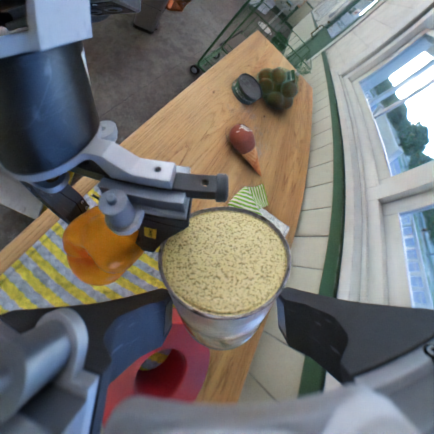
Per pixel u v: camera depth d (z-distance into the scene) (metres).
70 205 0.091
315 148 0.667
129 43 1.376
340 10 1.966
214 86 0.516
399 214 0.240
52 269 0.101
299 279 0.249
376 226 0.244
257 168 0.406
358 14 1.387
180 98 0.423
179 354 0.077
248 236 0.081
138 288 0.142
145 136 0.320
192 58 1.723
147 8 1.359
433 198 0.187
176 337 0.088
